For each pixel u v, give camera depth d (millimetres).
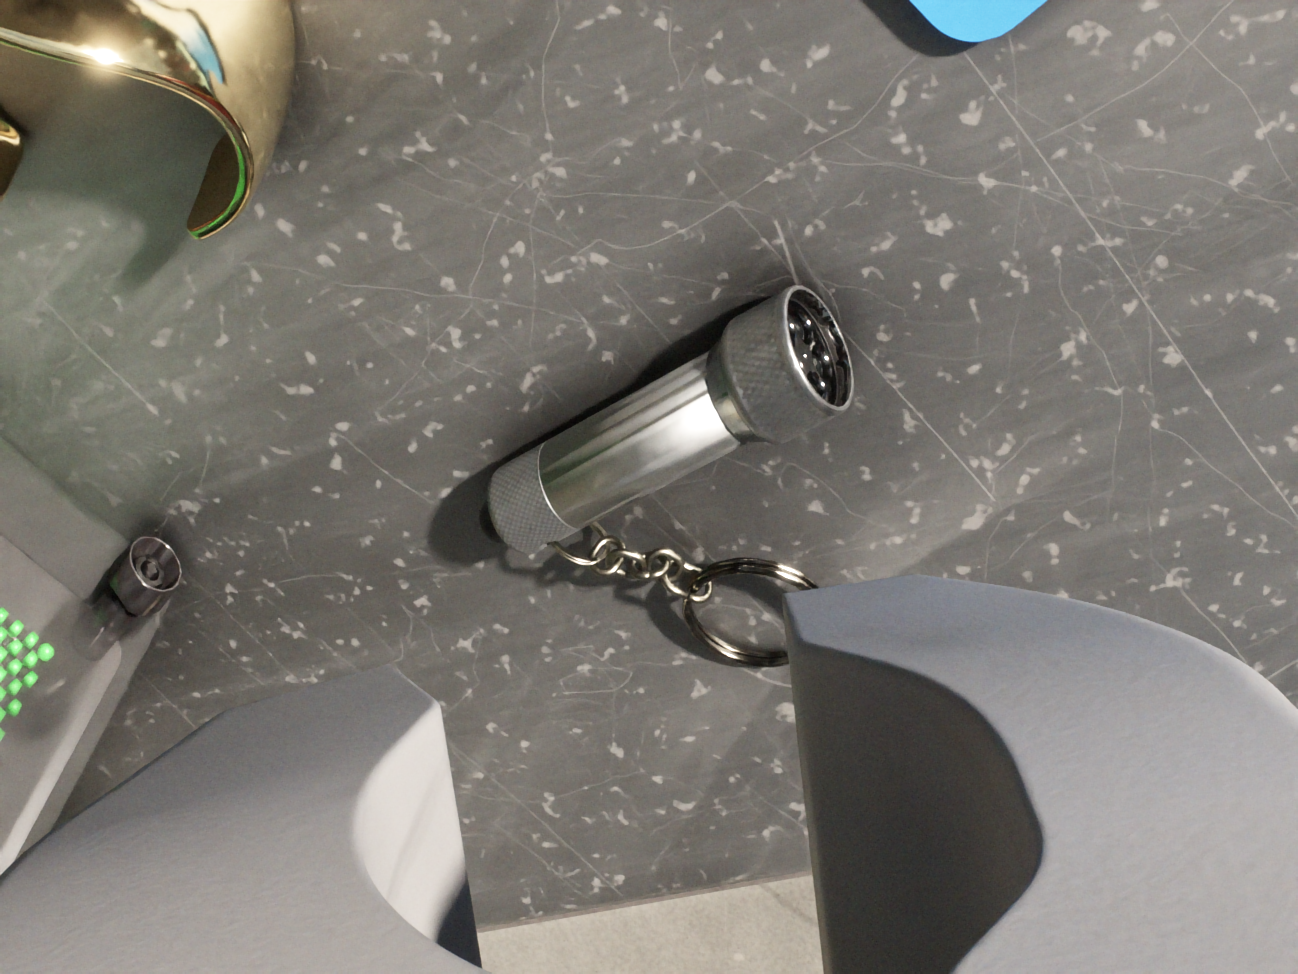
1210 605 317
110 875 110
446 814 134
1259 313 287
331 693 150
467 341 317
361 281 314
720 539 328
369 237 310
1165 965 84
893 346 302
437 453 330
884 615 142
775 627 336
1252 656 320
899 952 131
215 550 352
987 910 115
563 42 285
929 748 120
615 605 341
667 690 349
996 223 287
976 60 274
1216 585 314
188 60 266
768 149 288
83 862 114
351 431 331
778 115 285
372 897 100
